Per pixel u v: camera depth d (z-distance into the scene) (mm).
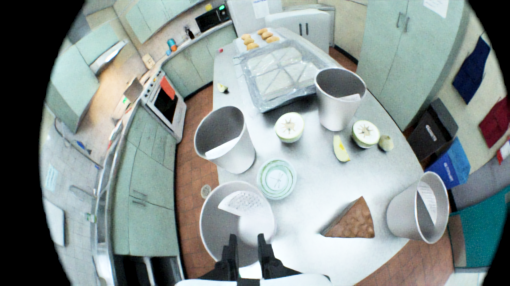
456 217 450
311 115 403
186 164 1546
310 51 490
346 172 313
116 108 876
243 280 59
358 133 305
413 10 318
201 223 191
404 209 170
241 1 1138
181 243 1112
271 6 1312
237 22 1348
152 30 1015
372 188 282
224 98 516
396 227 191
